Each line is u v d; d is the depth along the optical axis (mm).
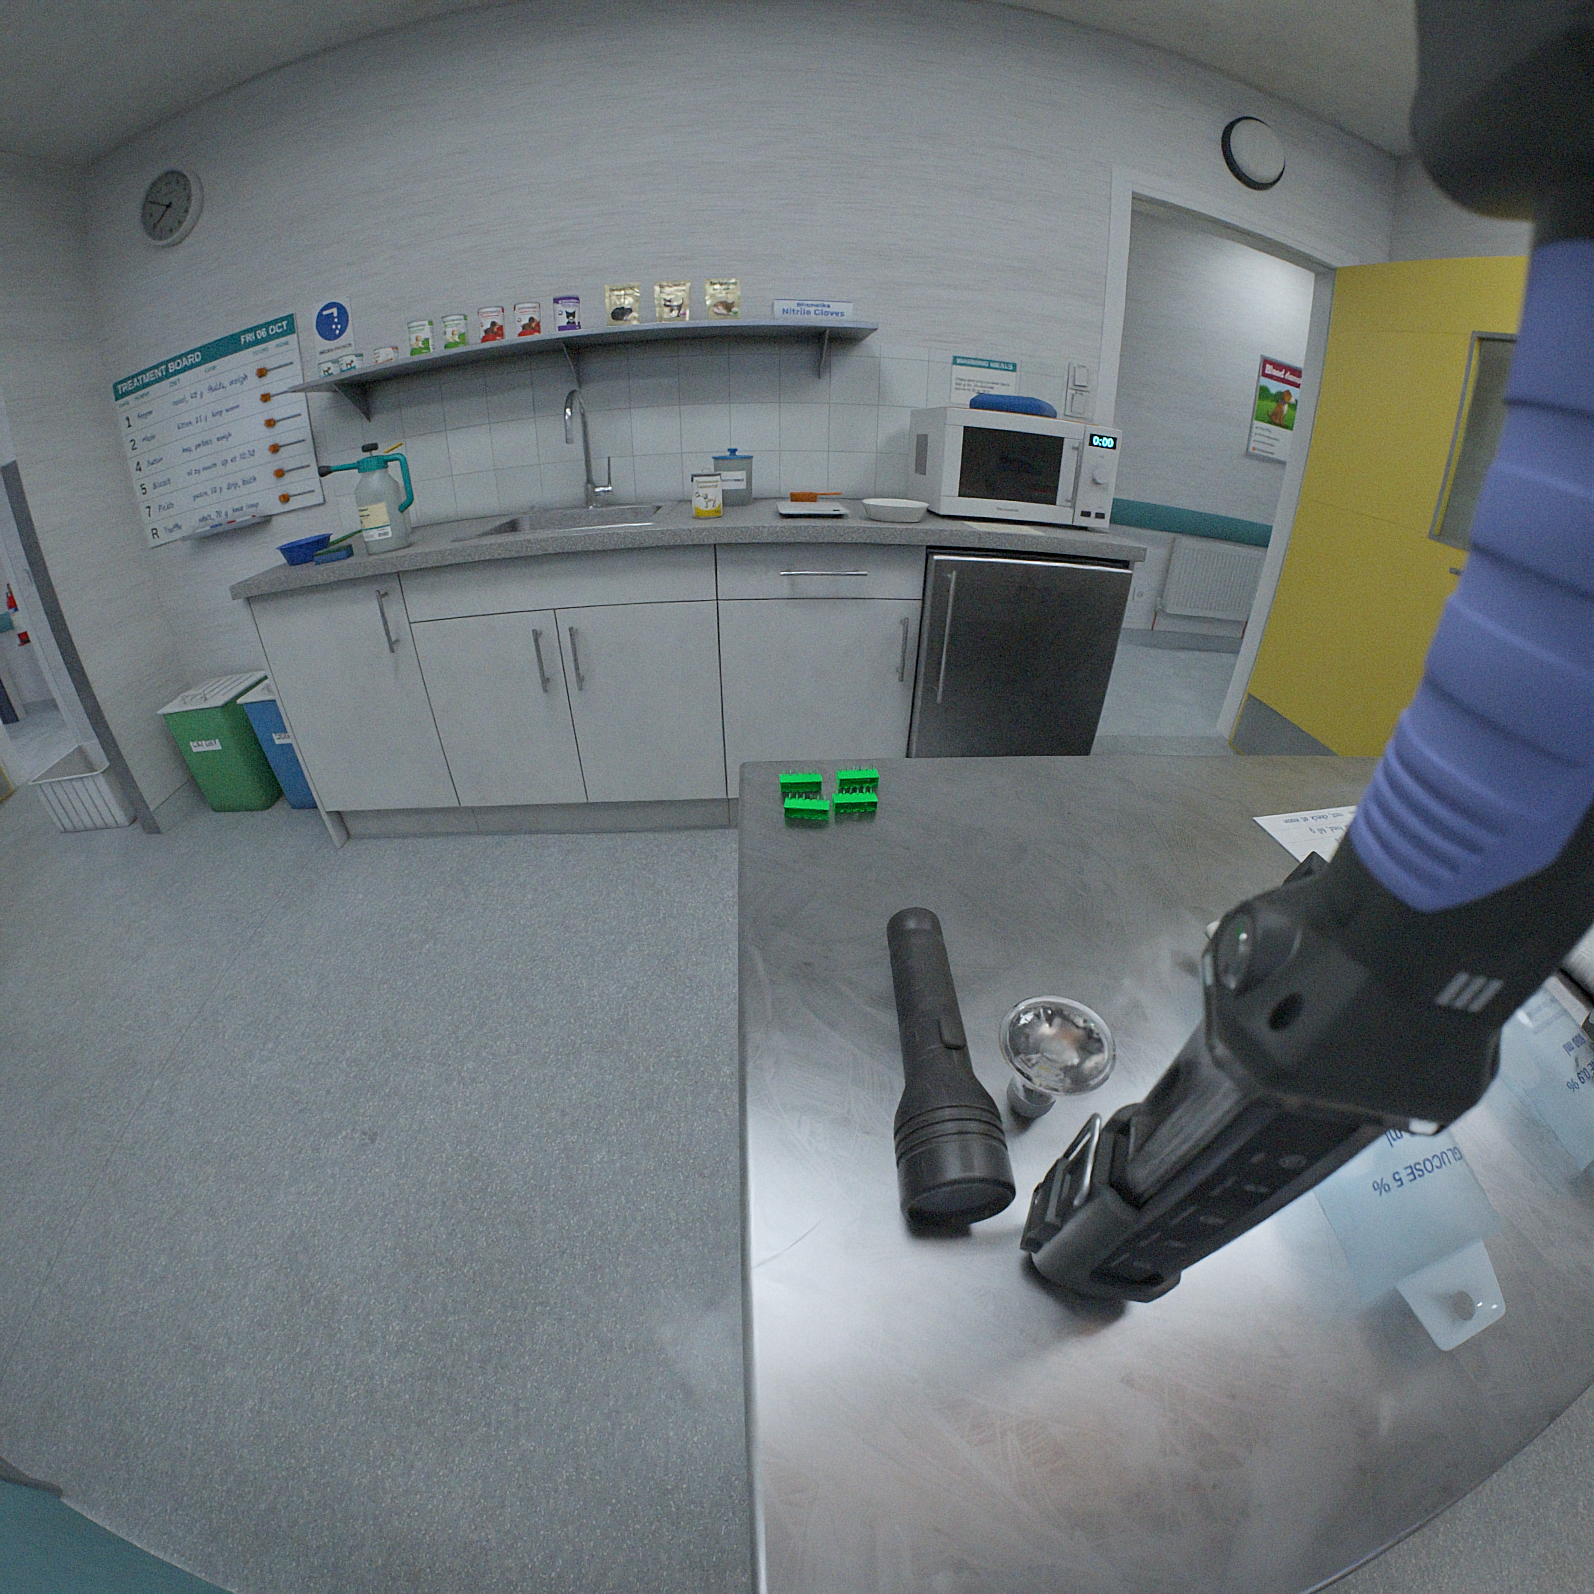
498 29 922
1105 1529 113
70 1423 390
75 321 1049
